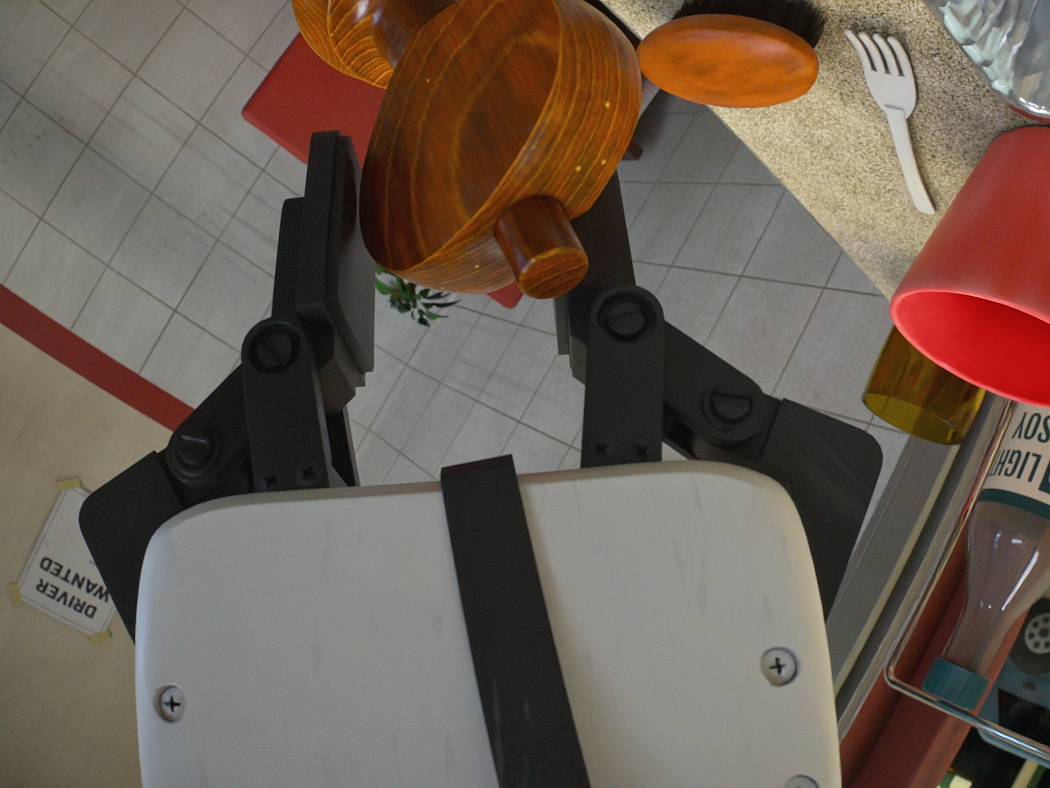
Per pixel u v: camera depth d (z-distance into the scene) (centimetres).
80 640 134.2
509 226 13.7
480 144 14.0
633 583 10.9
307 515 11.4
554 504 11.6
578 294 14.4
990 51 26.9
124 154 135.4
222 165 146.2
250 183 149.6
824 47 39.4
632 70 14.3
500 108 13.9
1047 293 30.2
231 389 13.7
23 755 125.8
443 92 15.1
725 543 11.3
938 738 69.5
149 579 10.8
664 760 9.5
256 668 10.0
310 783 9.1
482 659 10.0
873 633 72.6
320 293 13.8
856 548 74.7
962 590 76.8
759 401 13.9
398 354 169.8
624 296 14.4
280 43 149.9
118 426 138.4
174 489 12.9
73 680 133.1
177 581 10.7
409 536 11.2
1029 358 38.4
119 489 12.8
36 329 128.4
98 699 136.0
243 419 13.4
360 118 84.6
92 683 135.4
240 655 10.1
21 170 124.6
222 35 143.3
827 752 9.9
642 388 13.4
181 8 138.2
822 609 12.3
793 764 9.7
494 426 139.6
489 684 9.8
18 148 123.8
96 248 134.0
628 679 10.1
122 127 134.7
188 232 143.7
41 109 125.5
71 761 131.9
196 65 141.2
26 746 126.3
